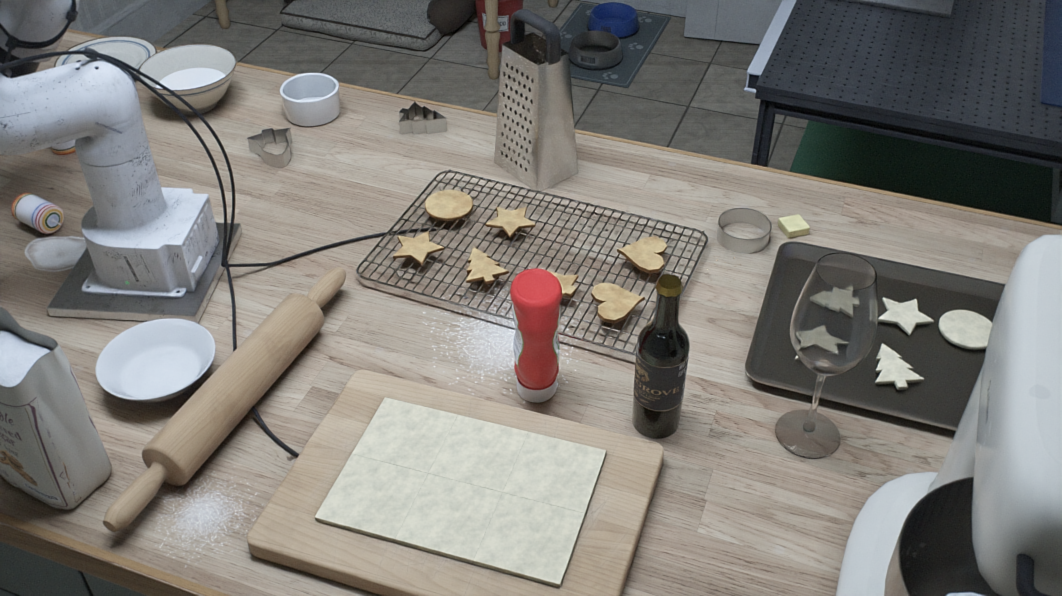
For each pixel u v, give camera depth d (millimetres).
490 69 3565
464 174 1495
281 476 1099
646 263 1331
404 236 1386
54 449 1010
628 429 1149
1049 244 834
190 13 3958
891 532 1001
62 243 1401
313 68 3648
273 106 1674
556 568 979
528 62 1396
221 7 3823
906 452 1123
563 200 1477
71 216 1449
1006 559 688
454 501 1039
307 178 1519
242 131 1617
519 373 1155
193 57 1697
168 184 1508
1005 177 2731
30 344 1013
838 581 981
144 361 1217
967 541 898
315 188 1500
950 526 889
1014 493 671
